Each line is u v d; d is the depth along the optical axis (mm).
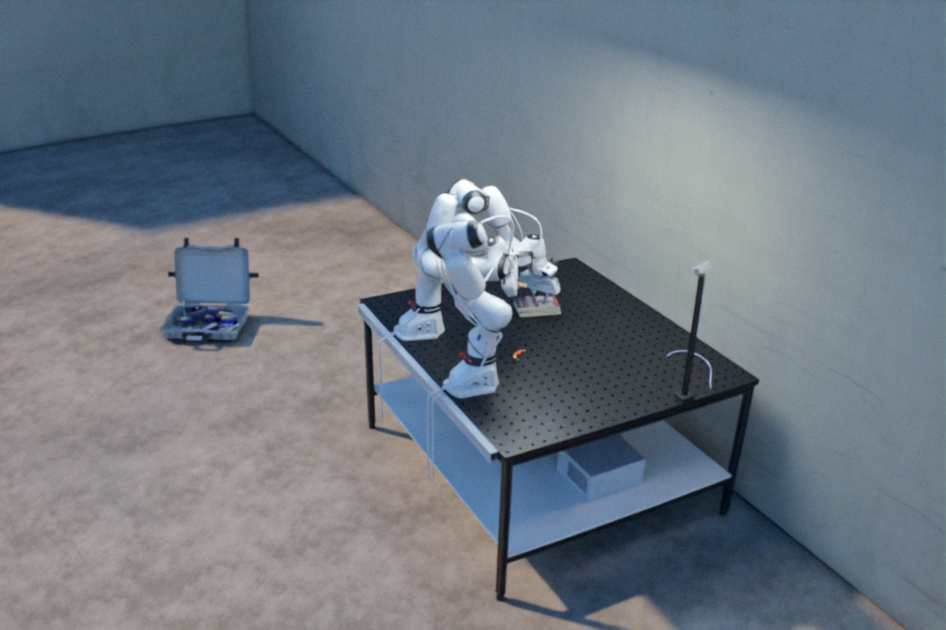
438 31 5851
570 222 4919
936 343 2918
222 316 5525
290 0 8537
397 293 4328
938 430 2970
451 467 3887
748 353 3838
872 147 3006
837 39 3030
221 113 10402
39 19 8934
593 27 4343
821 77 3144
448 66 5828
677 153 3994
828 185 3235
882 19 2828
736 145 3640
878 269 3098
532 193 5216
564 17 4544
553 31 4663
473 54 5494
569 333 3974
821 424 3510
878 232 3064
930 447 3015
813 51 3147
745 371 3678
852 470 3392
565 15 4532
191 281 5698
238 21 10027
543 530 3510
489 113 5472
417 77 6288
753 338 3791
